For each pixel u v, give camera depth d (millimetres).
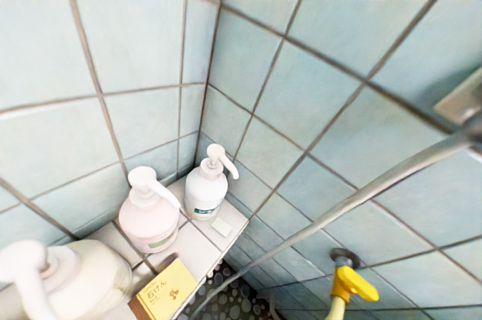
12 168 137
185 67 223
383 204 205
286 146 246
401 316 274
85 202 228
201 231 348
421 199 177
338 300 226
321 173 234
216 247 337
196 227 350
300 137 227
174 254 299
